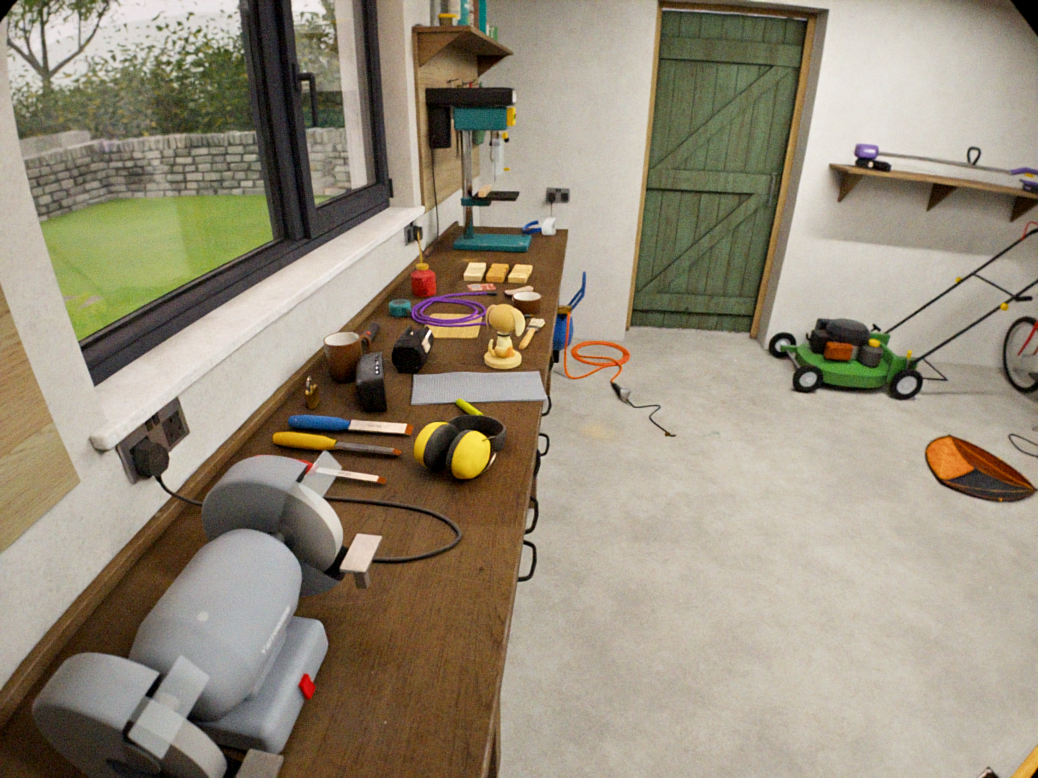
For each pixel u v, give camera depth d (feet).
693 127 10.674
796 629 5.602
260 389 3.716
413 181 6.775
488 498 2.959
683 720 4.764
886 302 11.131
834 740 4.508
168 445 2.790
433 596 2.378
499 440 3.241
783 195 10.929
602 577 6.280
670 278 12.186
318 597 2.360
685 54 9.972
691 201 11.390
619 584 6.190
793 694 4.941
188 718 1.552
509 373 4.236
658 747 4.549
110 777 1.347
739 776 4.291
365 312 5.271
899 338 11.471
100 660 1.258
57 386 2.101
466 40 7.118
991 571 6.163
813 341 10.516
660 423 9.236
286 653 1.908
